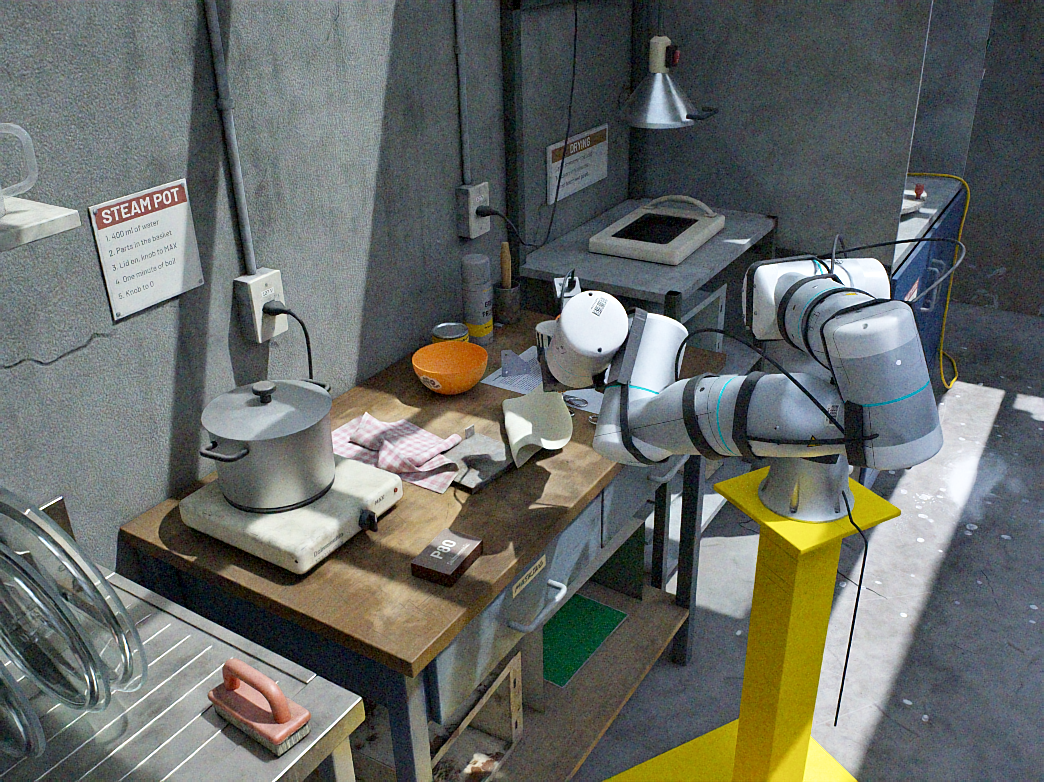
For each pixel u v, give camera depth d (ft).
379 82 6.166
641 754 7.369
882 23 7.917
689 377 6.624
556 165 8.207
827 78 8.331
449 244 7.222
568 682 7.202
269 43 5.335
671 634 7.657
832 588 5.636
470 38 6.864
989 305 14.934
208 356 5.481
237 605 5.170
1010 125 13.772
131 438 5.153
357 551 4.958
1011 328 14.223
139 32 4.639
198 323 5.365
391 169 6.463
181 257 5.145
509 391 6.511
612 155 9.126
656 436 4.299
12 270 4.371
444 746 5.686
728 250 8.142
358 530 5.005
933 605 8.792
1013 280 14.595
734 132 8.975
